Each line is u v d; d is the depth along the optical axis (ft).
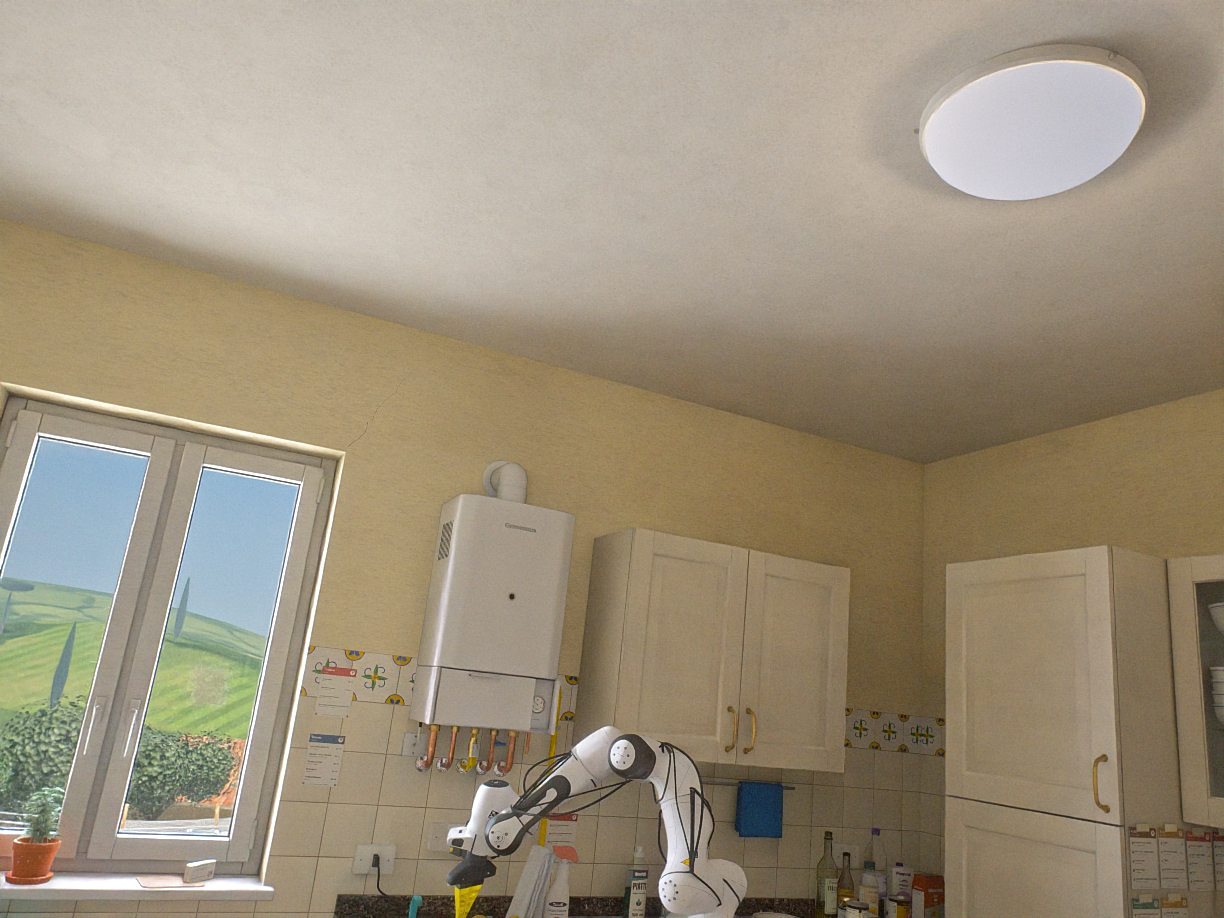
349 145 6.781
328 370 9.625
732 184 6.765
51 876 7.731
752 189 6.803
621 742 7.122
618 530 10.790
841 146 6.189
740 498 11.668
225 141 6.899
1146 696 8.035
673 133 6.239
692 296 8.660
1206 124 5.607
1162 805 7.847
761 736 9.868
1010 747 8.694
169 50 5.930
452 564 9.028
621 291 8.711
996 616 9.164
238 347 9.261
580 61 5.631
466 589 8.949
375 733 9.106
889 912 10.432
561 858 8.891
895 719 12.070
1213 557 8.137
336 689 9.021
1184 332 8.344
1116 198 6.446
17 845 7.616
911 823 11.849
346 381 9.688
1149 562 8.423
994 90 5.244
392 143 6.699
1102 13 4.850
